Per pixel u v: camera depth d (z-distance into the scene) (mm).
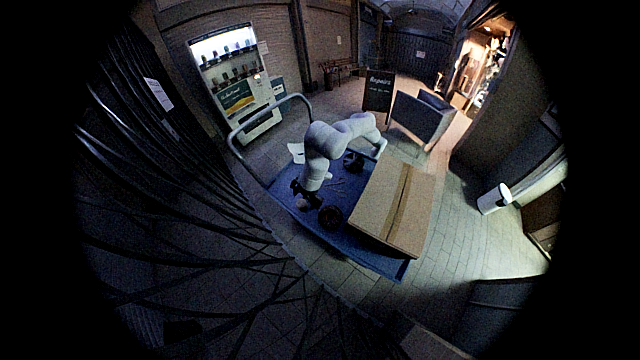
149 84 260
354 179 599
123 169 654
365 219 334
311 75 2829
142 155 168
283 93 2231
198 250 969
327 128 259
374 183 399
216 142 2006
